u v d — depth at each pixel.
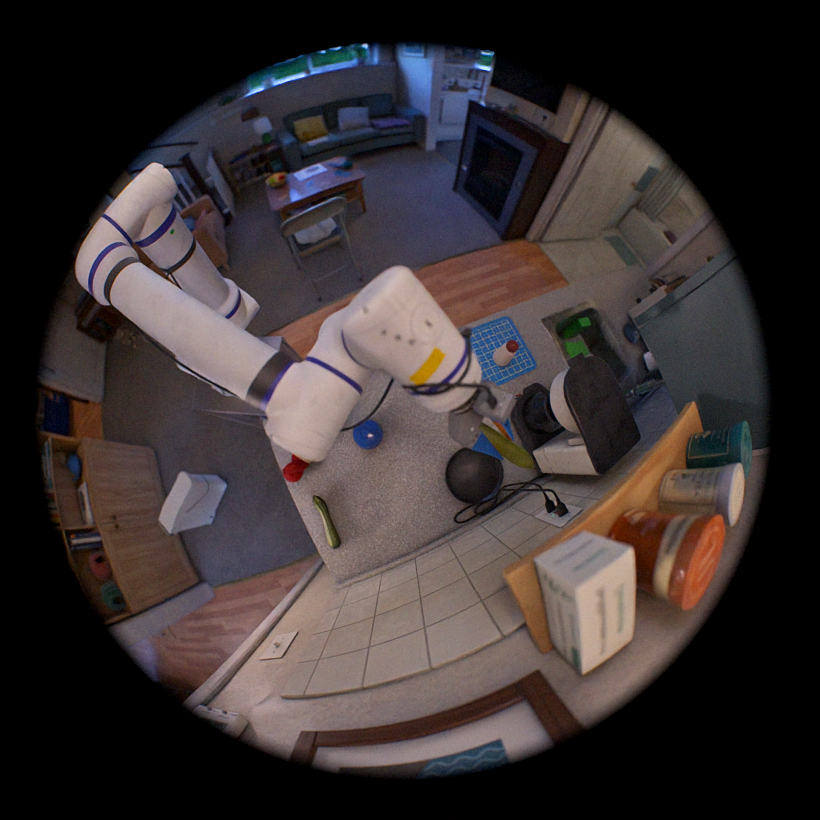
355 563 0.710
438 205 2.131
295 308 1.883
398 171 2.265
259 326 1.855
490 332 0.850
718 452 0.166
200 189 1.487
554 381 0.564
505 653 0.223
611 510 0.221
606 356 0.949
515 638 0.242
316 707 0.199
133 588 0.779
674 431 0.238
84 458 0.823
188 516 1.256
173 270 0.410
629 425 0.477
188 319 0.263
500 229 2.000
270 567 1.516
